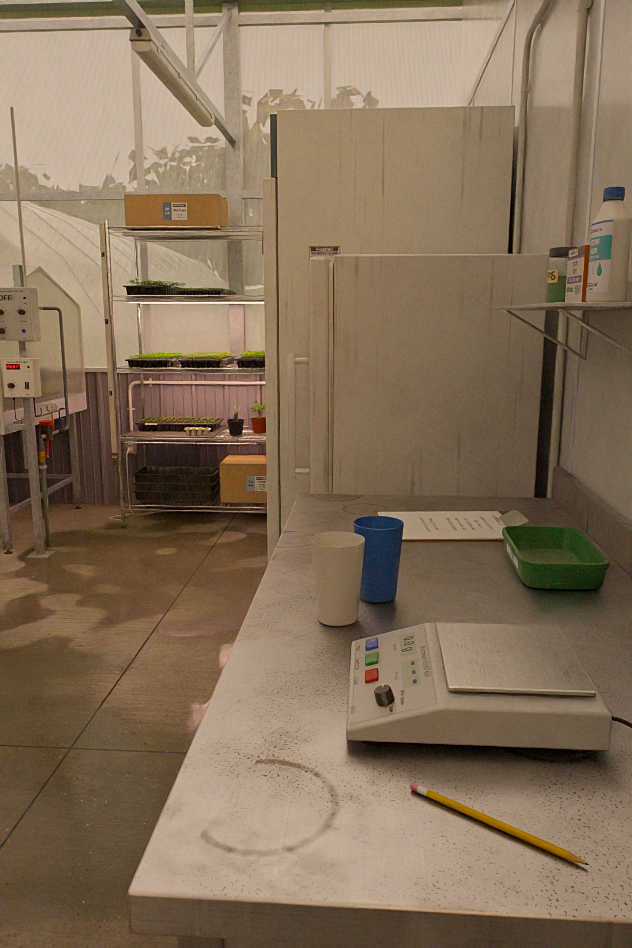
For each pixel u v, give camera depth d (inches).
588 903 22.49
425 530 61.47
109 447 210.90
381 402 76.32
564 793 27.70
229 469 189.23
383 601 46.03
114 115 193.92
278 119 96.96
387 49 186.17
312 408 76.98
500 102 113.39
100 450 210.64
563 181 74.51
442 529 61.77
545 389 80.90
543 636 35.57
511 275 72.91
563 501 68.79
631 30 55.16
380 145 96.72
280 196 98.88
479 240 98.22
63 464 212.87
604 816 26.42
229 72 188.02
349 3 184.67
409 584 49.45
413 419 76.44
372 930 22.57
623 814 26.53
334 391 76.47
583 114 67.66
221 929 22.95
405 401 76.13
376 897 22.72
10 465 213.29
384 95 188.36
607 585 49.30
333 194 98.35
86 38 190.62
